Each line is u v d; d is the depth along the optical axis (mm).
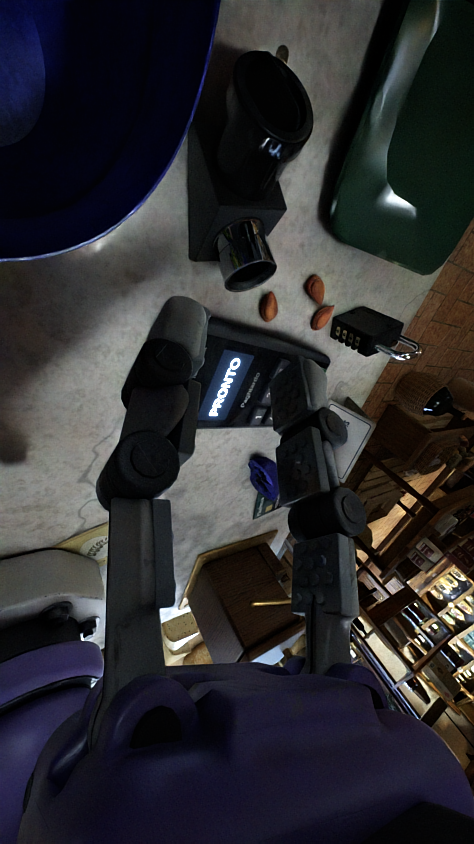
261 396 255
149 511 55
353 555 76
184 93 64
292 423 101
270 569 473
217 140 145
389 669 4965
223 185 153
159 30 67
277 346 237
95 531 301
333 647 67
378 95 178
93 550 317
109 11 99
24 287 164
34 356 185
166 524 55
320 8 157
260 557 481
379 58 176
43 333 181
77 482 257
